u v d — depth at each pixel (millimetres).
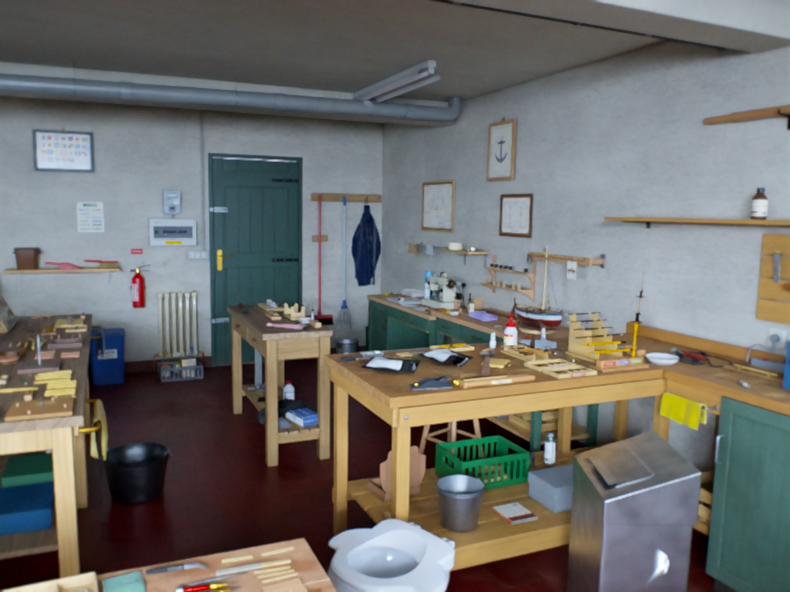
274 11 3011
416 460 2948
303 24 3216
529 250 4537
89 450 4116
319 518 3267
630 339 3492
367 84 4712
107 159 5779
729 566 2557
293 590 1259
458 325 4482
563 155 4167
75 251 5765
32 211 5593
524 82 4518
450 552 2048
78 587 1252
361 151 6713
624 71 3655
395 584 1914
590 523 2193
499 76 4354
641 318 3608
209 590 1259
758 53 2903
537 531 2652
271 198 6425
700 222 2961
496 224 4904
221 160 6173
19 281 5613
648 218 3244
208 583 1283
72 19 3172
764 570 2417
